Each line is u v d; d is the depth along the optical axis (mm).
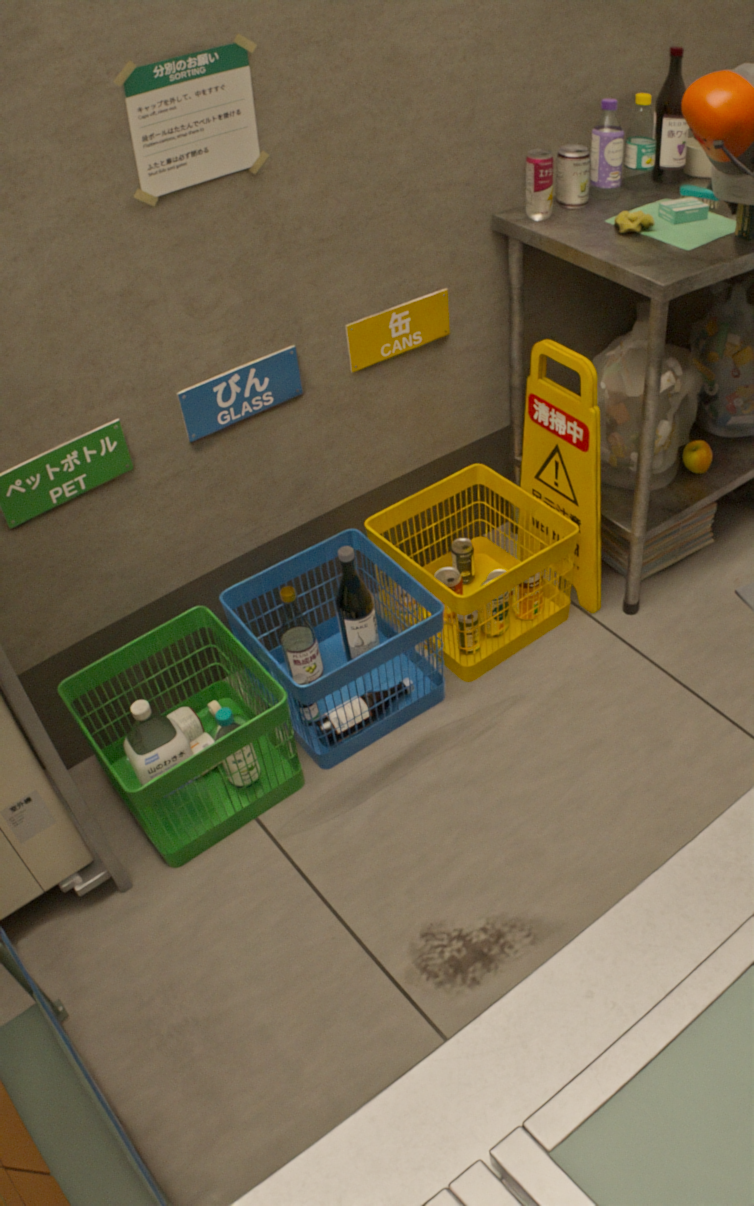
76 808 1455
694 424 2322
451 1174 414
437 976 1561
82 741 1817
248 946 1584
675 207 1762
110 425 1491
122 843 1715
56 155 1170
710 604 2205
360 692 1989
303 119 1413
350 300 1699
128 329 1423
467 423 2101
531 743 1911
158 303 1434
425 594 1849
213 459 1687
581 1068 452
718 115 1330
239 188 1413
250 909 1634
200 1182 1298
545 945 1606
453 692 2000
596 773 1863
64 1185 1216
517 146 1744
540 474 2051
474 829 1767
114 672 1732
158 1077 1410
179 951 1569
